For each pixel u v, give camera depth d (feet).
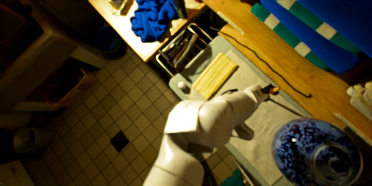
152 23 3.057
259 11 1.396
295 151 1.863
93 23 6.539
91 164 5.946
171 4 3.088
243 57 2.907
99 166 5.895
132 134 5.913
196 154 5.471
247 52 2.987
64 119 6.369
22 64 3.780
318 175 1.766
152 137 5.798
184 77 2.997
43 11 4.417
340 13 0.936
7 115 5.249
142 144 5.808
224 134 0.772
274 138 2.202
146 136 5.833
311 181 1.788
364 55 1.104
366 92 1.159
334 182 1.747
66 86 6.067
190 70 3.002
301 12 1.112
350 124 1.288
